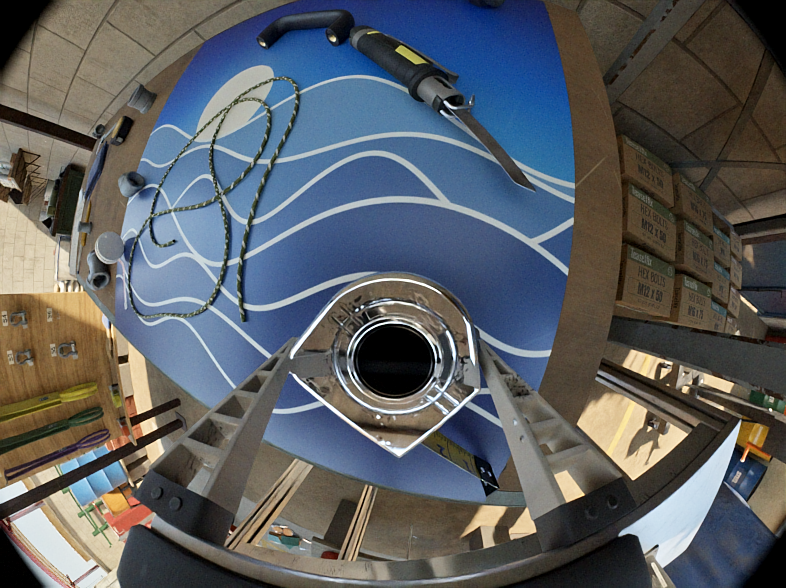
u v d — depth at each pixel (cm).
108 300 23.8
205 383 18.4
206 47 18.8
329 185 15.5
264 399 7.9
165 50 20.4
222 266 16.8
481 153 13.8
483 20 12.5
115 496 91.9
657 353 12.9
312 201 15.7
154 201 19.3
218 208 17.3
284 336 16.4
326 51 15.2
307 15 13.1
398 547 104.1
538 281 13.6
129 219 21.1
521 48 12.3
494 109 13.4
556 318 13.4
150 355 20.4
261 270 16.6
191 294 18.2
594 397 84.6
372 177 15.0
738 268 18.4
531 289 13.7
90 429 48.4
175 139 18.9
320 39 15.3
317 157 15.6
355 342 9.6
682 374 60.8
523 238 13.6
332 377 10.0
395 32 14.1
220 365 17.8
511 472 14.4
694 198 20.1
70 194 61.6
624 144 23.2
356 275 15.4
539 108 12.7
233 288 17.1
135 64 19.1
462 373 9.7
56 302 36.6
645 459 76.1
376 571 16.8
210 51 18.4
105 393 64.3
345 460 16.1
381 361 9.8
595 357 13.2
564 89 12.1
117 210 22.8
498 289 14.0
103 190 25.4
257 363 17.0
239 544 21.9
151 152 20.2
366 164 15.0
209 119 17.7
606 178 12.4
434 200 14.4
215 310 17.6
